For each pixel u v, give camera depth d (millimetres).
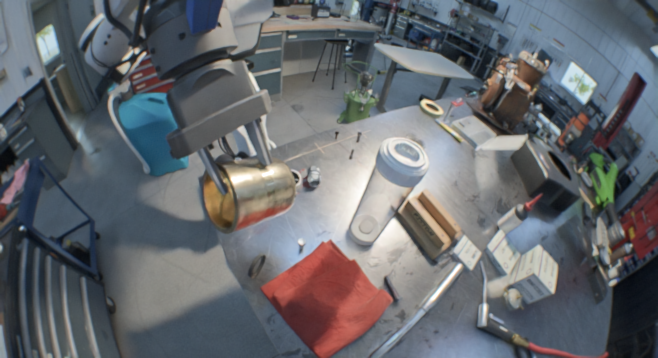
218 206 261
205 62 154
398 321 362
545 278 343
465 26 4683
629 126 1585
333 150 644
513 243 516
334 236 468
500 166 761
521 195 669
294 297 358
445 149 750
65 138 1206
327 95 2632
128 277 931
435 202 511
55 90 1566
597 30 1559
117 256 984
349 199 539
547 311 364
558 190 603
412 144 315
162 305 909
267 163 251
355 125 744
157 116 1164
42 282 245
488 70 4618
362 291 383
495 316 353
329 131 700
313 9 2095
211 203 254
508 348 310
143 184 1400
